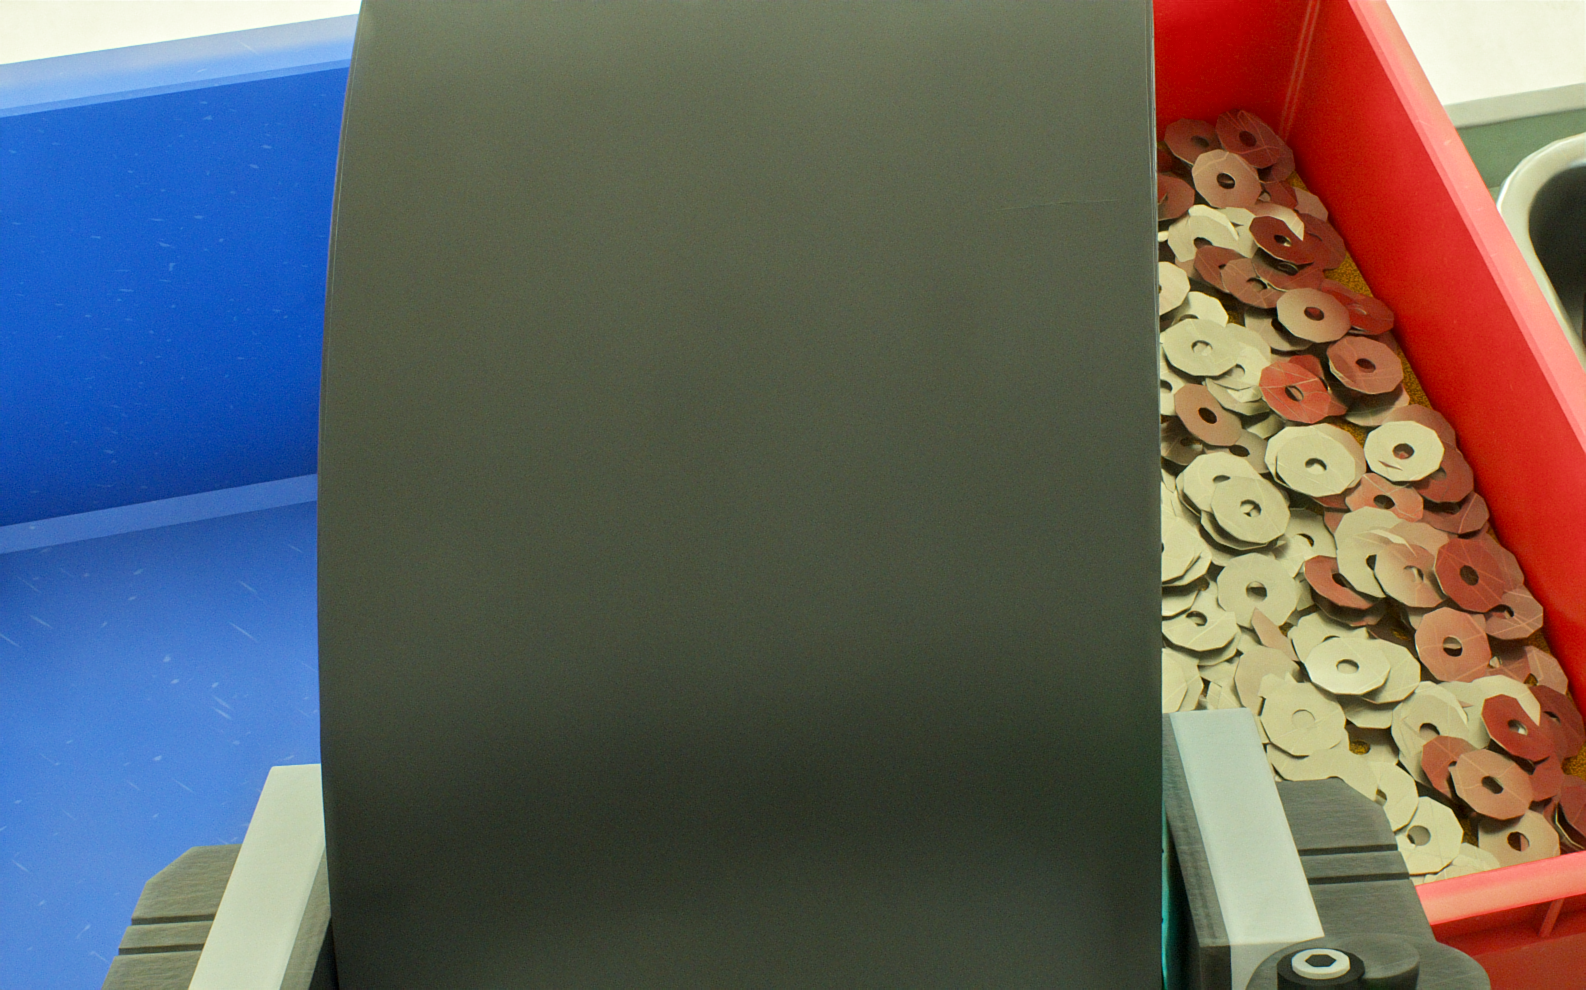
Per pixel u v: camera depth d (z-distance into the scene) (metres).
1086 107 0.198
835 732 0.192
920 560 0.191
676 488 0.193
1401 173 0.683
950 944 0.196
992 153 0.197
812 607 0.192
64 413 0.682
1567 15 1.941
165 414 0.690
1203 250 0.697
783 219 0.196
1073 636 0.191
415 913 0.197
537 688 0.193
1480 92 1.899
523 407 0.194
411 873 0.196
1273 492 0.655
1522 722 0.631
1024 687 0.191
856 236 0.195
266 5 1.891
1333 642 0.636
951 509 0.191
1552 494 0.640
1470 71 1.909
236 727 0.681
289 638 0.694
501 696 0.194
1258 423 0.672
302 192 0.654
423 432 0.194
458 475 0.194
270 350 0.684
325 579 0.194
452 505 0.194
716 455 0.193
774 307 0.194
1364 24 0.689
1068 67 0.200
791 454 0.192
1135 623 0.190
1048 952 0.195
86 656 0.689
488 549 0.193
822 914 0.195
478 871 0.196
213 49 0.632
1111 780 0.192
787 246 0.195
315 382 0.695
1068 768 0.192
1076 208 0.195
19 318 0.659
